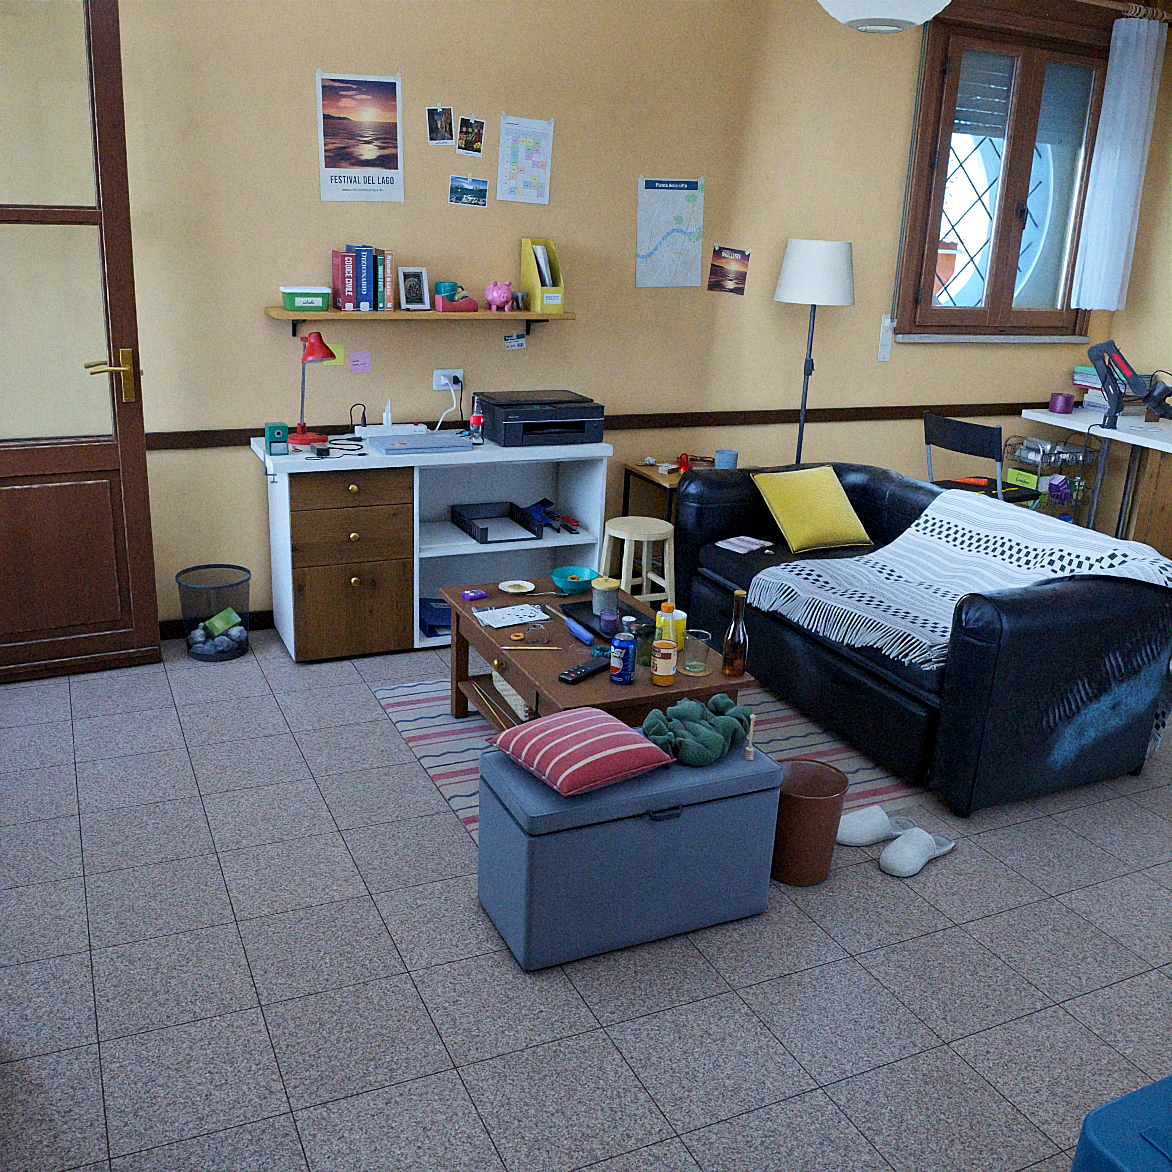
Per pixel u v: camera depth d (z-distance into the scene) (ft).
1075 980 8.059
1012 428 18.433
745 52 14.488
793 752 11.404
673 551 13.757
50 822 9.499
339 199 12.931
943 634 10.720
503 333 14.267
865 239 16.126
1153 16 16.186
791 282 14.698
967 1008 7.728
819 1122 6.676
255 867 9.020
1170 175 17.400
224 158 12.291
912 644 10.621
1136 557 10.876
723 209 15.036
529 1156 6.342
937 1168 6.361
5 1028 7.090
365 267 12.771
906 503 13.702
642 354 15.180
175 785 10.221
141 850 9.166
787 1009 7.658
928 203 16.399
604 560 14.046
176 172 12.130
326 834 9.552
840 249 14.516
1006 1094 6.943
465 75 13.106
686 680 9.509
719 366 15.739
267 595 13.995
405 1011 7.472
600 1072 7.011
